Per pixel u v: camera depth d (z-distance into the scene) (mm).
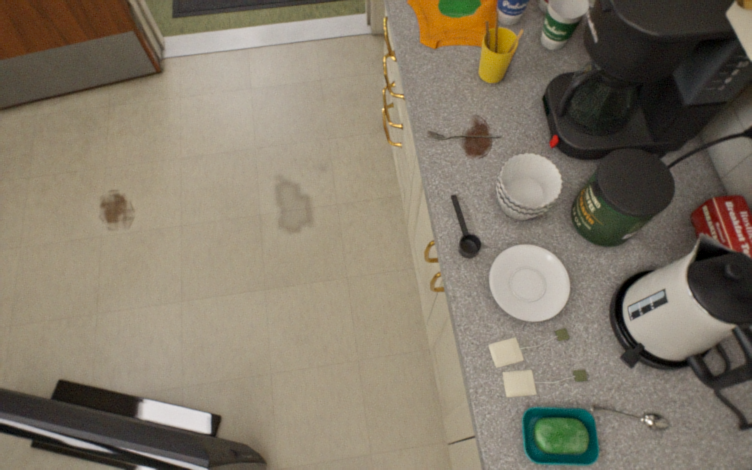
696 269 789
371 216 2076
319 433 1764
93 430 1138
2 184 2142
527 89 1191
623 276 1017
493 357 957
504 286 1000
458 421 1344
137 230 2059
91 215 2085
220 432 1768
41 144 2215
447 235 1053
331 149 2197
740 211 983
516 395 930
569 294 1004
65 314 1929
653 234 1051
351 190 2121
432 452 1739
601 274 1019
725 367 946
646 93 1080
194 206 2098
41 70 2156
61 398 1802
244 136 2224
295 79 2339
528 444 894
